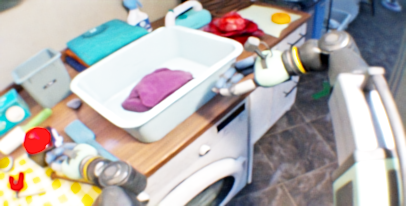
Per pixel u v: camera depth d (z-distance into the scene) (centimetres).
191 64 81.4
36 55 71.1
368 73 25.3
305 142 162.4
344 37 35.3
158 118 54.5
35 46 89.0
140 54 75.1
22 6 75.0
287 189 138.5
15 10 73.5
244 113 81.5
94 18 103.9
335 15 265.0
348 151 25.2
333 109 32.2
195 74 77.4
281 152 159.5
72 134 62.4
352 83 28.7
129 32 83.1
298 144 162.1
